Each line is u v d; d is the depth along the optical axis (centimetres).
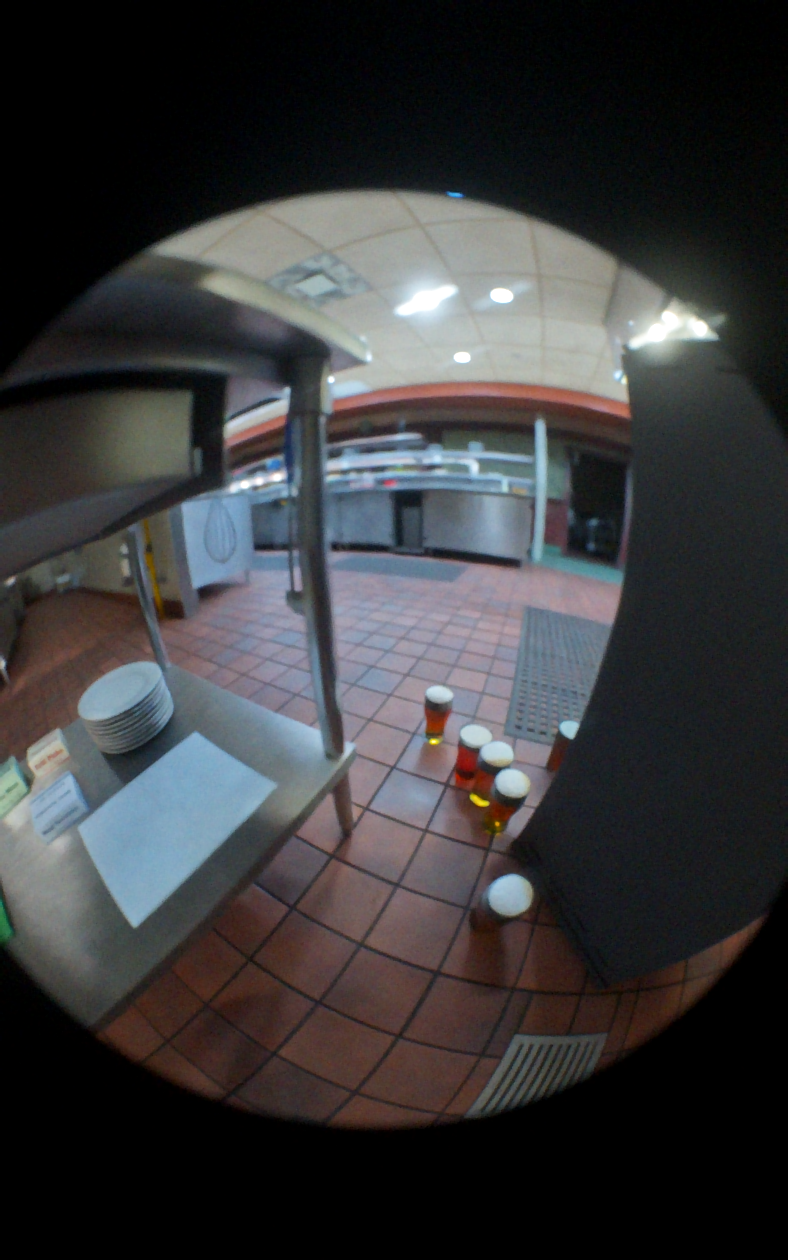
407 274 77.1
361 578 272.2
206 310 8.6
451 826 64.5
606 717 33.9
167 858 29.0
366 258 59.9
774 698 8.7
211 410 21.5
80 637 184.7
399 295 104.9
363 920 44.3
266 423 428.1
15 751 62.1
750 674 12.0
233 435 469.0
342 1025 22.8
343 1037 20.3
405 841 61.7
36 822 21.2
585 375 165.2
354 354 22.1
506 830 61.4
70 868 20.5
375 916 45.2
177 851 30.5
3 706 86.6
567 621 181.8
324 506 32.0
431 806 70.3
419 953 37.1
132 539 57.2
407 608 198.0
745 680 12.6
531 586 259.8
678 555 19.5
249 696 113.4
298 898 48.2
